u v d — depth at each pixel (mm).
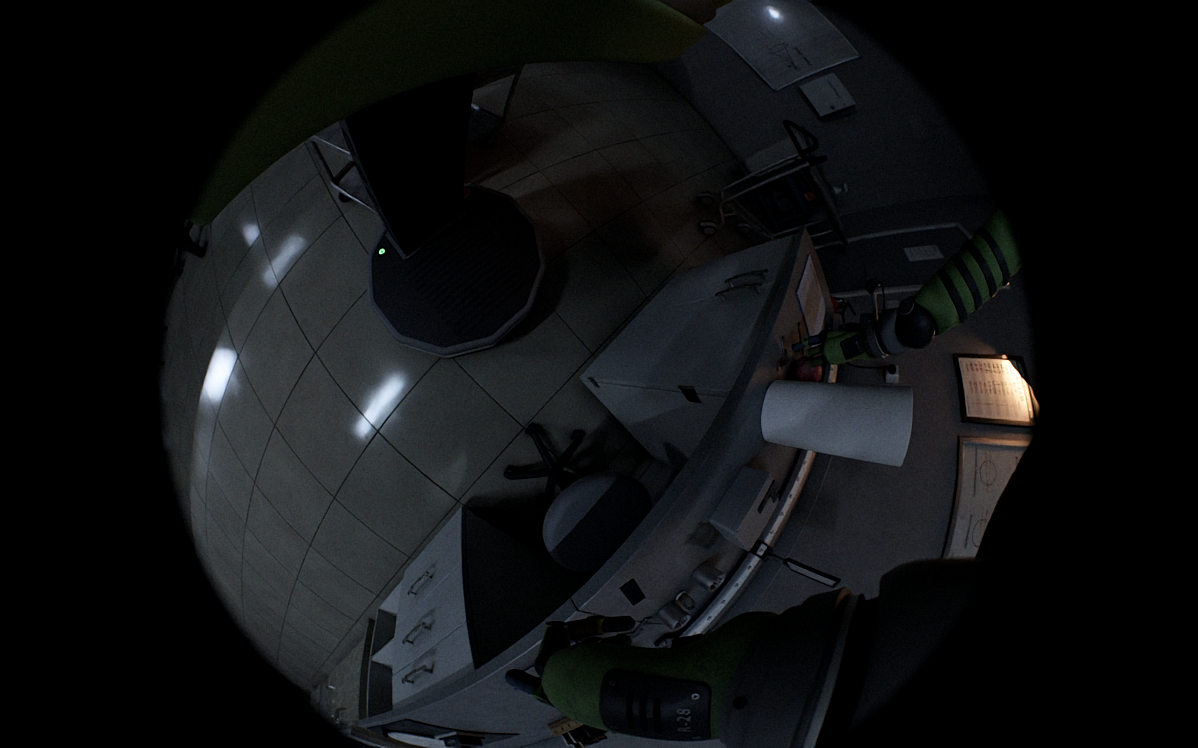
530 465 1063
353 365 704
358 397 718
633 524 639
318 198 483
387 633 459
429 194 434
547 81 947
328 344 638
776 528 428
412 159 286
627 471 1298
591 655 59
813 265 596
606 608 266
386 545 727
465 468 933
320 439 613
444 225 622
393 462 786
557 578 841
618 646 63
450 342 680
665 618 299
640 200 1297
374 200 316
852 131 694
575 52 75
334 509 613
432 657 243
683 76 1340
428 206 474
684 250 1457
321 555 513
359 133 134
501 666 192
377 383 760
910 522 234
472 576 500
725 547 389
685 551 329
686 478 328
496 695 173
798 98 831
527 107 926
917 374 439
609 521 602
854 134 702
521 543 939
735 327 553
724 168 1775
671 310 927
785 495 466
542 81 931
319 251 558
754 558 405
